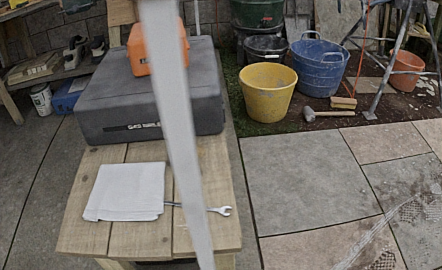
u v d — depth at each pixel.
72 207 0.608
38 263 0.910
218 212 0.589
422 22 2.231
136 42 0.725
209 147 0.754
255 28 1.955
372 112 1.547
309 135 1.468
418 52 2.422
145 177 0.659
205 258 0.439
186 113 0.251
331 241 0.981
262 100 1.444
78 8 1.138
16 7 1.177
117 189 0.640
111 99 0.711
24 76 1.561
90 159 0.739
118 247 0.528
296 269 0.909
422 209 1.015
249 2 1.808
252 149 1.410
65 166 1.373
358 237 0.976
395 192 1.118
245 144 1.442
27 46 1.869
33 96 1.656
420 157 1.268
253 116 1.575
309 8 2.288
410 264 0.827
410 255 0.857
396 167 1.236
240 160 1.356
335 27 2.259
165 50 0.210
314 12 2.208
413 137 1.399
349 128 1.495
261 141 1.453
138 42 0.725
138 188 0.637
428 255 0.834
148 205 0.599
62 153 1.457
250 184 1.237
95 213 0.581
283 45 1.937
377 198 1.111
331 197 1.145
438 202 1.024
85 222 0.575
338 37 2.297
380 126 1.494
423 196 1.070
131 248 0.527
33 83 1.584
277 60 1.822
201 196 0.331
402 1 1.285
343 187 1.181
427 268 0.792
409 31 2.063
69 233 0.549
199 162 0.712
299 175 1.258
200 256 0.433
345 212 1.077
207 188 0.645
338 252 0.939
